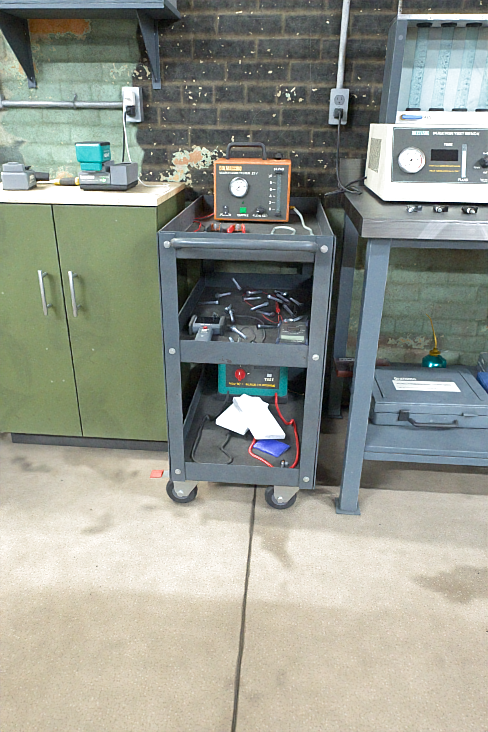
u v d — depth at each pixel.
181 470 1.549
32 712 1.078
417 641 1.236
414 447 1.546
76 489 1.729
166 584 1.379
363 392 1.466
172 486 1.639
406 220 1.228
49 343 1.720
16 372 1.775
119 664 1.175
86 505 1.658
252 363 1.391
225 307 1.807
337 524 1.593
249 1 1.687
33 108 1.871
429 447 1.547
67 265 1.604
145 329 1.671
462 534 1.560
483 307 2.038
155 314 1.647
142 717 1.071
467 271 1.986
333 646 1.221
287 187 1.641
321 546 1.509
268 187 1.645
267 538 1.536
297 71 1.756
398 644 1.228
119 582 1.383
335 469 1.845
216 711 1.084
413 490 1.745
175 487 1.634
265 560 1.459
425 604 1.331
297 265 2.030
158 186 1.774
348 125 1.812
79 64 1.802
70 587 1.367
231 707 1.091
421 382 1.743
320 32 1.706
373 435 1.603
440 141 1.403
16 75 1.833
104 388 1.774
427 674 1.162
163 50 1.763
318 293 1.293
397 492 1.734
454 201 1.413
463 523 1.603
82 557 1.461
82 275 1.613
